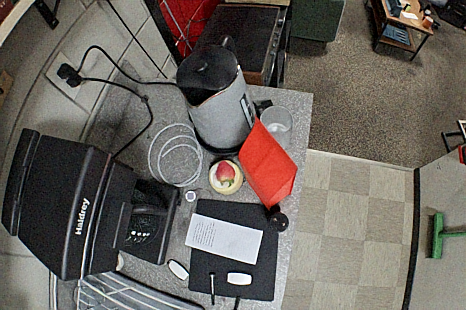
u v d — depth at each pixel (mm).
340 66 1729
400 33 1692
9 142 224
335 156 1474
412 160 1448
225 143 477
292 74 1707
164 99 591
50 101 323
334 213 1358
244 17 777
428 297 916
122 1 439
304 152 525
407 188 1385
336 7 1308
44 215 193
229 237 465
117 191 282
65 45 316
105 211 258
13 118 226
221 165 456
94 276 432
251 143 346
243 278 430
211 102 346
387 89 1650
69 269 183
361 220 1335
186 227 477
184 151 536
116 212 265
